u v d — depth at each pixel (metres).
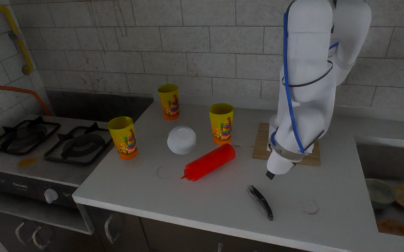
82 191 0.813
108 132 1.136
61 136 1.080
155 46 1.109
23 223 1.059
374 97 0.975
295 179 0.791
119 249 0.952
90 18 1.121
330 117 0.598
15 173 0.962
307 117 0.552
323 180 0.780
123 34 1.120
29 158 1.025
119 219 0.838
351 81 0.967
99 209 0.840
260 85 1.075
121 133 0.856
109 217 0.824
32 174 0.948
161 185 0.812
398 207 0.920
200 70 1.112
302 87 0.532
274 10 0.911
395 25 0.837
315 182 0.776
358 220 0.662
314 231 0.647
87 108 1.409
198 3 0.968
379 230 0.830
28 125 1.160
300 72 0.529
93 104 1.381
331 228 0.650
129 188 0.810
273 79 1.046
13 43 1.230
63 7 1.128
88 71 1.278
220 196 0.760
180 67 1.130
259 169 0.837
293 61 0.536
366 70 0.933
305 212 0.694
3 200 1.055
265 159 0.867
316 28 0.502
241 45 1.009
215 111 0.949
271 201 0.732
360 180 0.769
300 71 0.528
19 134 1.124
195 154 0.920
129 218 0.819
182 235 0.788
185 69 1.129
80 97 1.380
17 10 1.201
